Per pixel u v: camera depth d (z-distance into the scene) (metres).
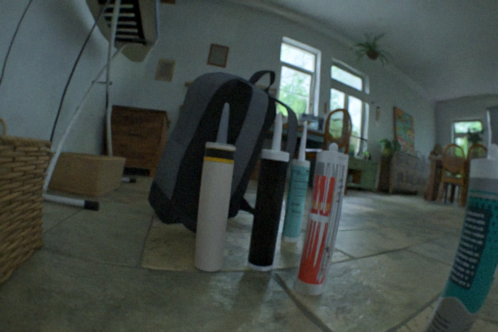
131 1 0.664
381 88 4.319
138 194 0.915
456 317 0.083
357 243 0.594
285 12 3.341
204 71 3.048
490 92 3.046
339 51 3.853
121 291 0.234
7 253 0.140
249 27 3.215
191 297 0.265
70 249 0.290
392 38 3.258
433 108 5.355
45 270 0.200
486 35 1.563
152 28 0.917
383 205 1.707
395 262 0.437
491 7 0.901
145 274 0.297
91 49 0.953
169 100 2.920
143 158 1.620
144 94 2.791
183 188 0.560
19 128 0.479
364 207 1.460
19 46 0.334
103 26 0.823
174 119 2.967
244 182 0.719
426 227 0.851
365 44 3.469
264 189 0.381
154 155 1.649
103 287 0.228
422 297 0.260
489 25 1.290
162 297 0.249
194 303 0.253
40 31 0.420
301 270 0.318
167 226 0.561
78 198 0.623
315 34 3.645
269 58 3.369
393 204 1.873
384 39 3.398
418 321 0.198
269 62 3.374
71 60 0.766
